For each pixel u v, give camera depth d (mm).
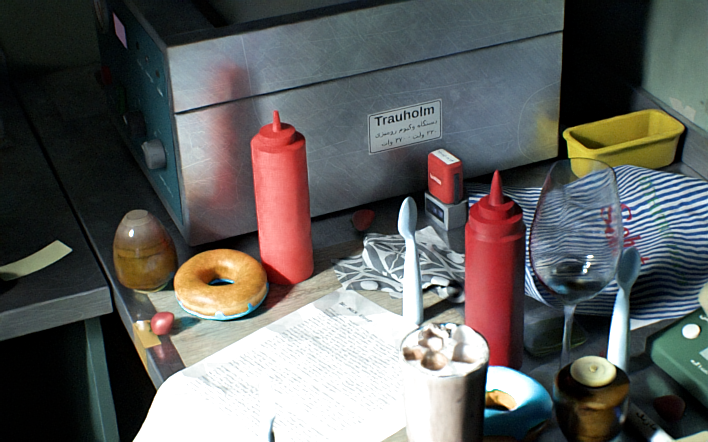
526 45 1544
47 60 1932
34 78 1924
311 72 1451
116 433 1577
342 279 1443
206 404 1273
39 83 1909
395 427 1234
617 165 1595
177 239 1534
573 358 1316
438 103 1533
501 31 1522
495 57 1535
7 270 1487
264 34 1409
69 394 1832
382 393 1278
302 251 1428
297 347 1345
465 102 1547
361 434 1228
